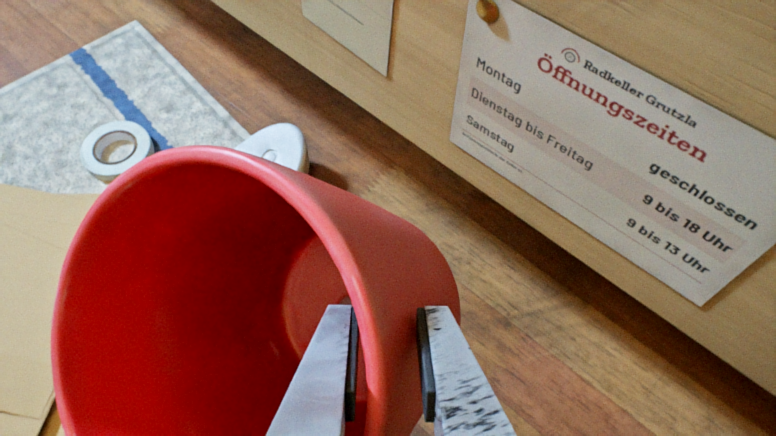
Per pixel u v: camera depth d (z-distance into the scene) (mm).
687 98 181
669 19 169
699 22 163
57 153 418
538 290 370
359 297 123
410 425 151
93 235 163
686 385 340
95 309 174
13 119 433
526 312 362
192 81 452
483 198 404
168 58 464
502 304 365
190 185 162
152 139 424
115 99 443
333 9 280
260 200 187
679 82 180
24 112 436
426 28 244
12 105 440
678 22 168
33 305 341
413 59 264
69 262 164
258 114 441
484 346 352
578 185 242
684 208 211
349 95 327
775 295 210
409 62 268
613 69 192
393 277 141
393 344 129
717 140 183
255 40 480
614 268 264
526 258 381
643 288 259
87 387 172
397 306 137
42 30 485
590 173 233
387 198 404
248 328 224
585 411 333
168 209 171
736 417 331
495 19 212
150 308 189
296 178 135
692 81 177
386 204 401
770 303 214
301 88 454
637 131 202
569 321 359
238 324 220
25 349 329
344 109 444
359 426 208
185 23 490
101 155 417
